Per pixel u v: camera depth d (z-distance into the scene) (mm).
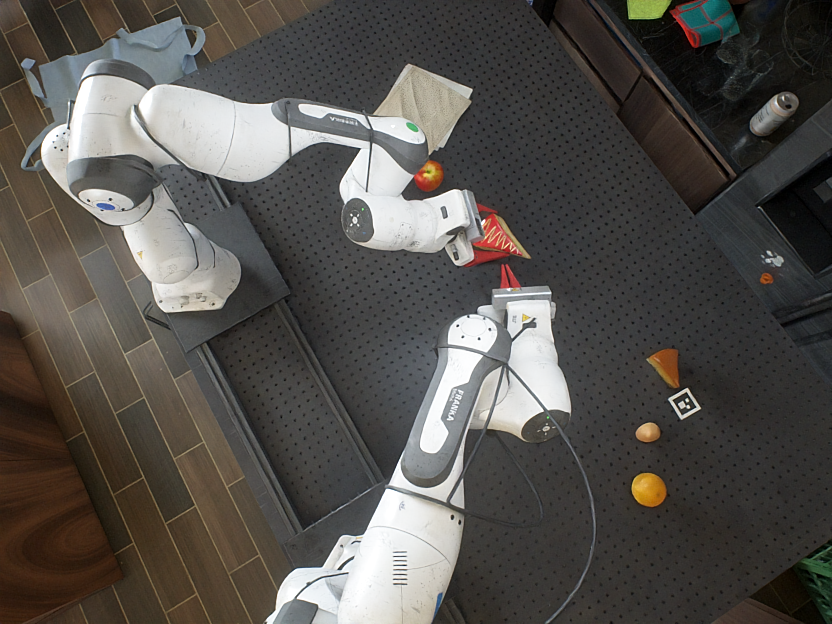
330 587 890
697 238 1473
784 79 1578
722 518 1307
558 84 1589
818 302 1312
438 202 942
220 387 1368
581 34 1823
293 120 792
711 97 1568
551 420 681
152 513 2201
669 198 1501
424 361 1406
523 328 818
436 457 639
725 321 1418
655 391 1379
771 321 1421
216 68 1620
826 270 1320
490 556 1295
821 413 1360
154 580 2143
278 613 618
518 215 1496
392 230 878
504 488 1331
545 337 843
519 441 1356
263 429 1372
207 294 1367
